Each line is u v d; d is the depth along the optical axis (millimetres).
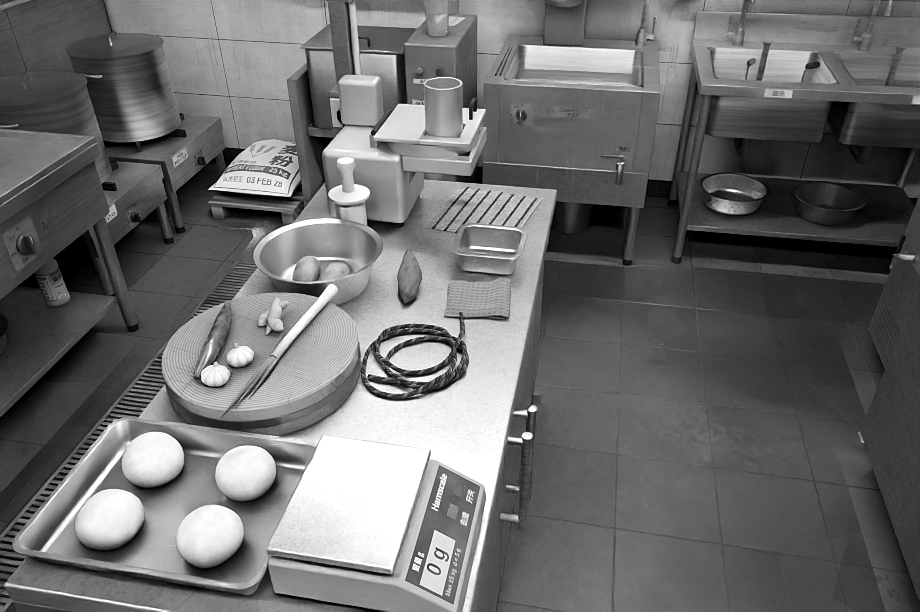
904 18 3242
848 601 2008
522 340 1629
